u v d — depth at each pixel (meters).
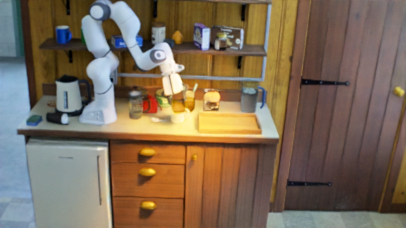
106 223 2.940
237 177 2.846
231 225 2.986
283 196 3.522
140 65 2.705
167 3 2.956
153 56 2.635
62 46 2.838
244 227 2.995
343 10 2.998
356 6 2.989
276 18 3.009
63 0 2.930
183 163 2.800
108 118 2.790
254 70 3.144
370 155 3.425
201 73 3.144
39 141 2.775
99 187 2.783
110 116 2.798
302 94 3.223
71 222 2.933
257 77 3.164
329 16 3.013
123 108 3.018
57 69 3.113
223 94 3.184
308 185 3.511
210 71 3.142
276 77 3.171
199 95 3.183
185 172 2.846
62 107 2.844
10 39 6.807
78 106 2.880
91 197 2.861
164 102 3.040
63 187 2.829
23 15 2.947
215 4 2.969
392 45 3.097
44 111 2.916
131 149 2.756
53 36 3.021
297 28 3.020
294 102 3.223
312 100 3.242
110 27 3.007
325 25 3.036
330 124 3.318
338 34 3.061
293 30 3.041
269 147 2.771
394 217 3.572
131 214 2.937
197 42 2.930
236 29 2.898
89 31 2.604
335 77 3.179
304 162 3.434
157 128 2.770
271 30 3.039
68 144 2.752
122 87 3.148
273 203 3.564
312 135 3.348
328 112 3.280
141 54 2.733
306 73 3.164
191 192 2.881
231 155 2.786
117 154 2.767
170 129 2.766
